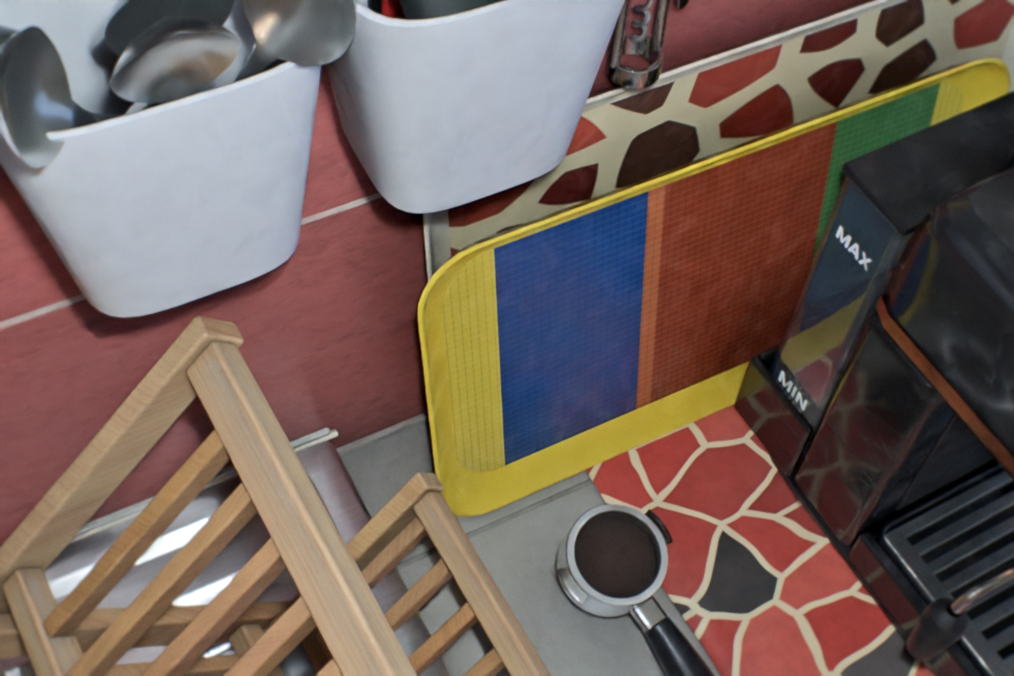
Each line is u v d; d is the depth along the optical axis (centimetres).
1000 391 61.8
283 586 78.3
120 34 39.1
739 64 73.0
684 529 83.7
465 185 52.5
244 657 50.3
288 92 42.5
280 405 78.2
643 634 79.7
